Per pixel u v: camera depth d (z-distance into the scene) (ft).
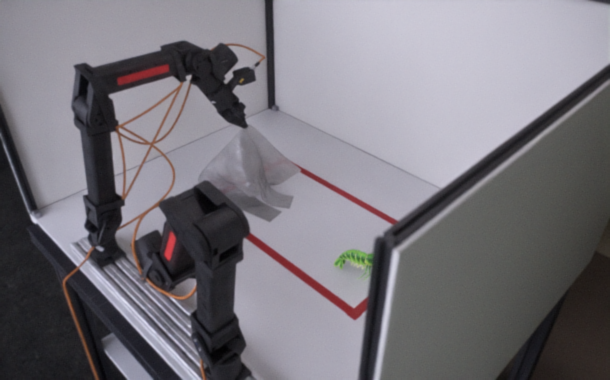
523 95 4.149
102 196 3.891
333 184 5.203
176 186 5.182
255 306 3.941
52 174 4.841
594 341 4.971
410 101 4.971
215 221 2.534
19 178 4.566
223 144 5.820
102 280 4.105
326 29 5.360
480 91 4.404
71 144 4.849
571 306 5.004
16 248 8.511
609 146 2.869
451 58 4.471
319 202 4.968
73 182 5.029
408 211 4.856
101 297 4.030
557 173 2.300
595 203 3.320
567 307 5.042
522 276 2.686
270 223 4.721
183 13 5.101
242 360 3.441
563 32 3.743
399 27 4.718
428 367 2.137
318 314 3.877
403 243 1.458
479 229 1.845
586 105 2.166
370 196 5.043
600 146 2.702
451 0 4.254
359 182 5.230
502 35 4.071
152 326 3.668
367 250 4.432
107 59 4.748
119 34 4.728
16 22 4.090
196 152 5.687
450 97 4.638
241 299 3.997
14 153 4.456
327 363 3.538
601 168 2.972
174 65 3.831
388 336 1.646
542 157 2.027
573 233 3.212
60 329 7.195
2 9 3.984
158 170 5.409
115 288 3.957
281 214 4.824
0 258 8.324
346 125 5.729
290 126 6.143
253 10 5.696
